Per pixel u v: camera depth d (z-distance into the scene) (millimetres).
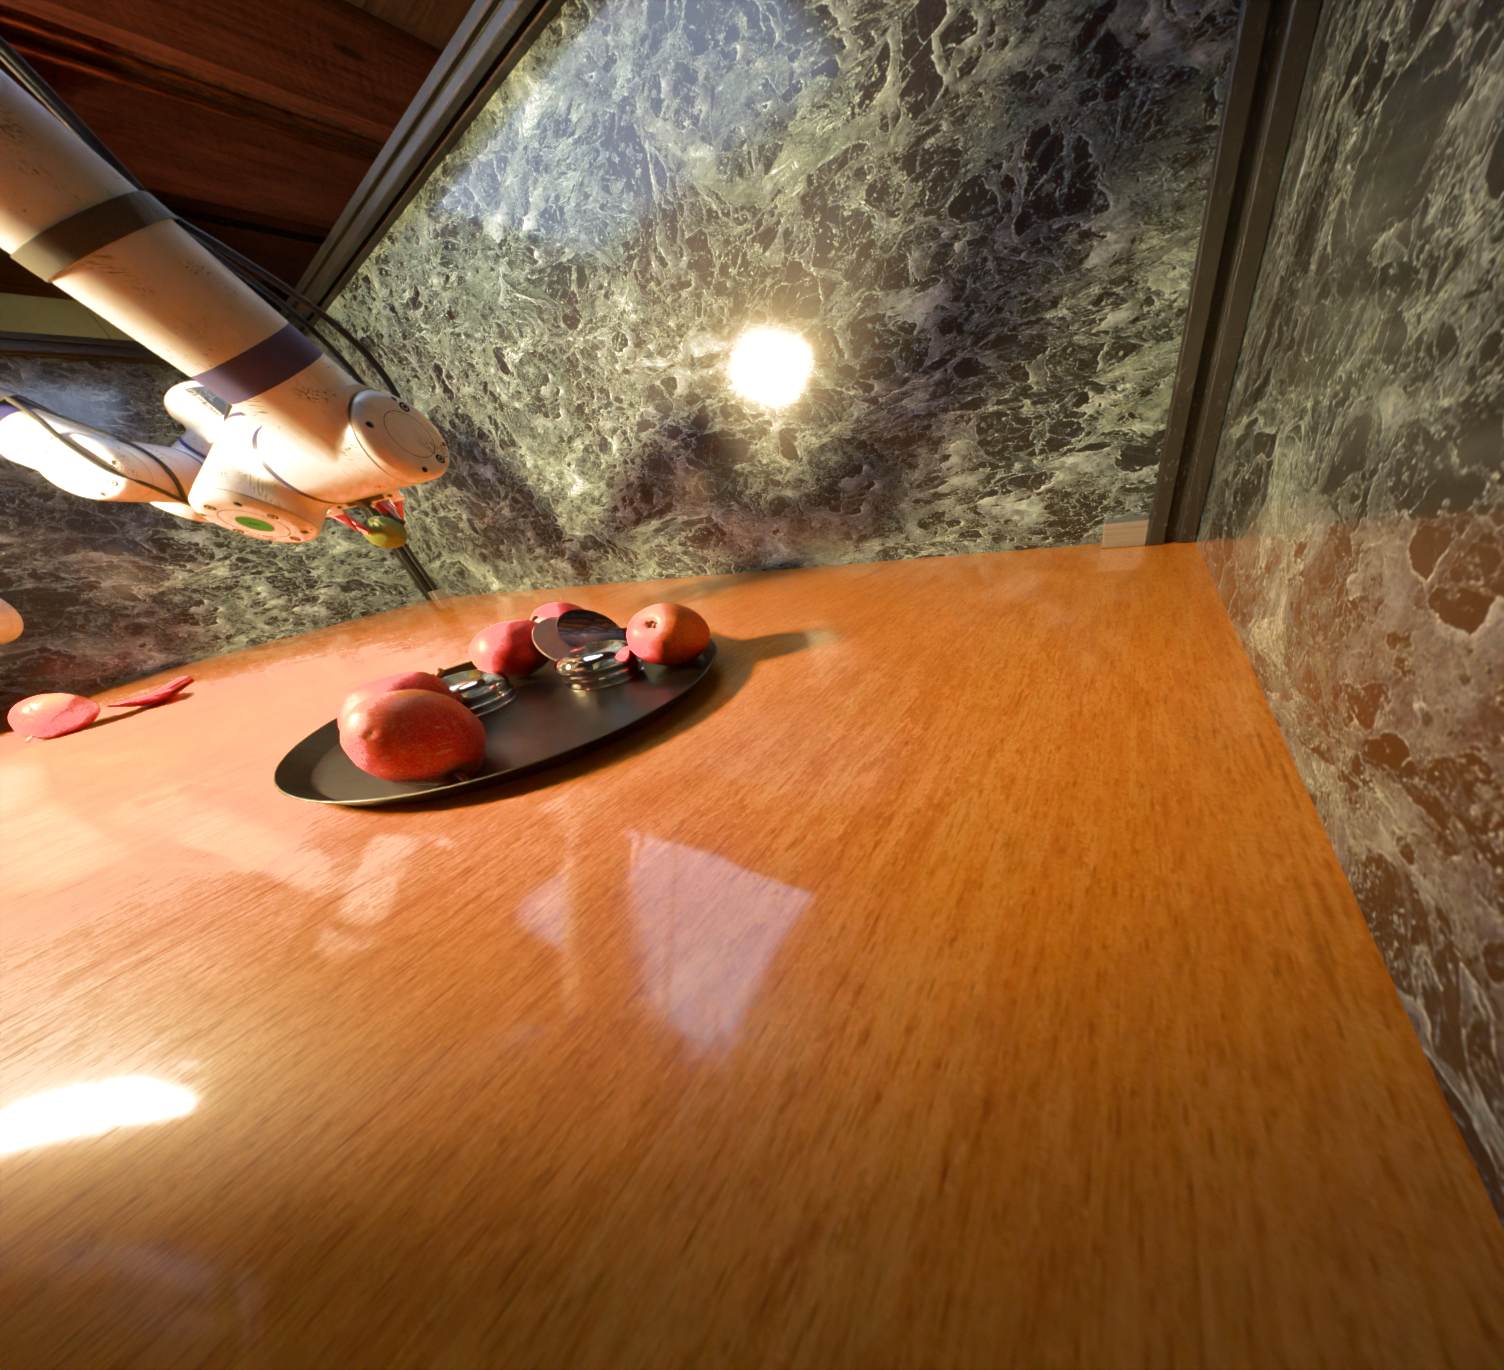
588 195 637
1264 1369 72
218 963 193
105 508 1094
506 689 425
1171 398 468
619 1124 116
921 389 578
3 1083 159
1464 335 122
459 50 580
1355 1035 106
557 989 153
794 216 541
